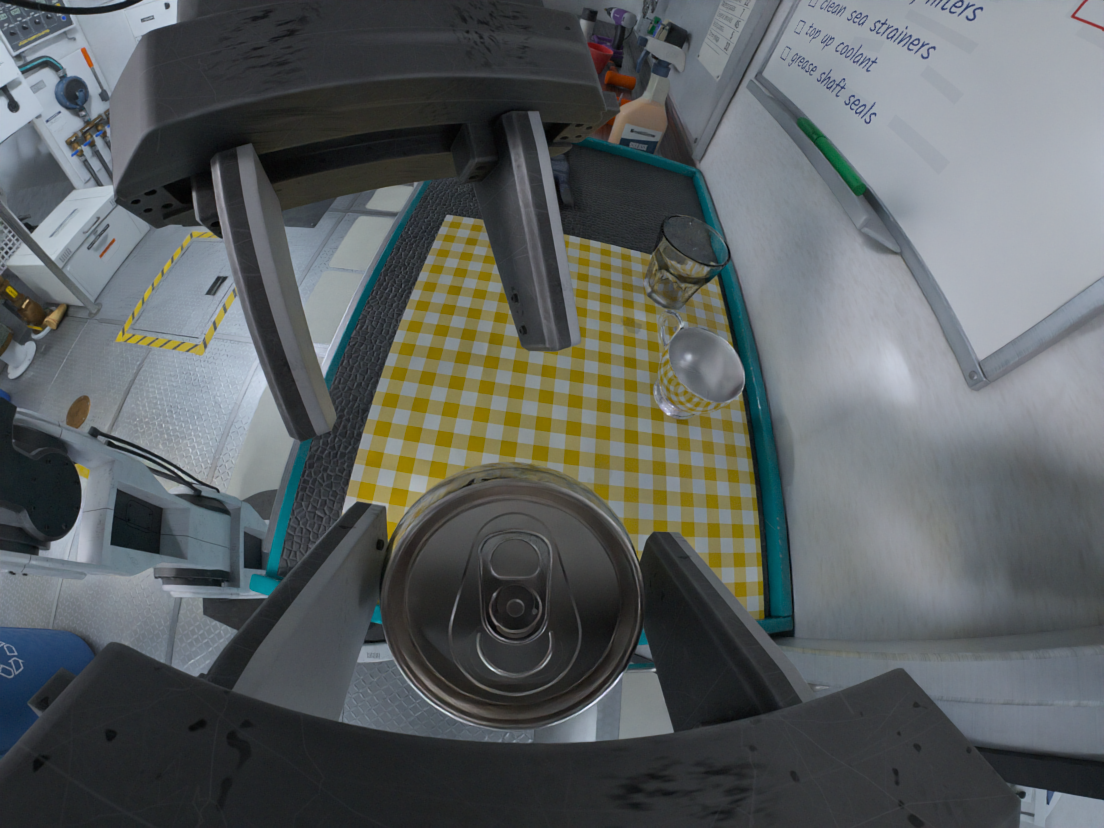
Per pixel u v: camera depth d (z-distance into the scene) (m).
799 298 0.354
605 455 0.333
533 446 0.322
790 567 0.309
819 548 0.280
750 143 0.457
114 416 0.967
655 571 0.083
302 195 0.079
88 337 1.043
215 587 0.444
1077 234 0.087
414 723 0.870
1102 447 0.081
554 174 0.500
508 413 0.331
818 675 0.194
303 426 0.065
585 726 0.966
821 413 0.309
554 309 0.090
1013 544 0.122
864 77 0.227
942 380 0.189
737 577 0.306
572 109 0.079
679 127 0.743
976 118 0.133
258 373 1.236
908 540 0.196
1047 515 0.106
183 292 1.291
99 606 0.671
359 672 0.902
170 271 1.320
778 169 0.392
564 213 0.480
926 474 0.193
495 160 0.080
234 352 1.243
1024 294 0.124
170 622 0.765
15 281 1.096
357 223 1.687
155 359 1.124
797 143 0.268
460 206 0.446
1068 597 0.083
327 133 0.058
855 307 0.276
